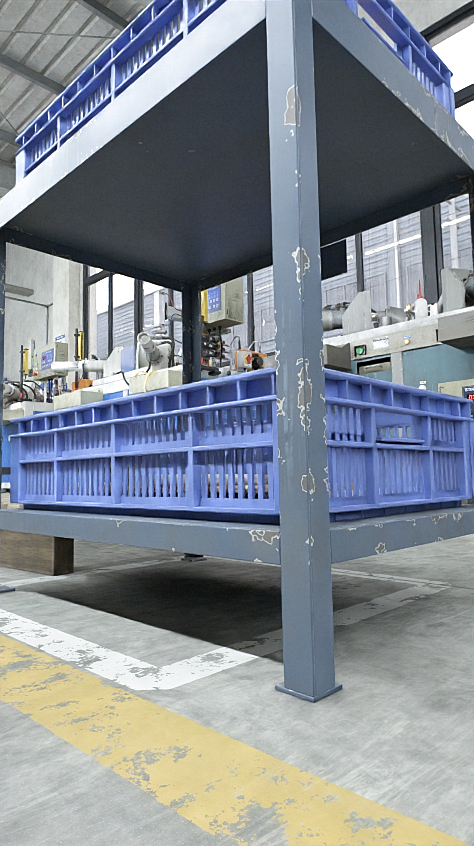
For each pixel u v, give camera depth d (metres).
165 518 0.634
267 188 0.853
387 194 0.879
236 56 0.584
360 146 0.749
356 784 0.316
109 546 1.457
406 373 2.770
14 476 0.900
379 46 0.594
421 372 2.715
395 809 0.292
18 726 0.399
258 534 0.479
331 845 0.264
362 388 0.594
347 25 0.549
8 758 0.353
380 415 0.863
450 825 0.278
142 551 1.345
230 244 1.056
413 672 0.492
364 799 0.301
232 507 0.562
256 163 0.785
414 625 0.645
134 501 0.681
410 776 0.323
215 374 4.056
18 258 10.311
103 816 0.290
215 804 0.299
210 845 0.266
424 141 0.740
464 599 0.772
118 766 0.341
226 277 1.188
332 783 0.317
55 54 6.308
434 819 0.283
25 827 0.282
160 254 1.097
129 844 0.268
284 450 0.463
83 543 1.537
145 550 1.362
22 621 0.696
